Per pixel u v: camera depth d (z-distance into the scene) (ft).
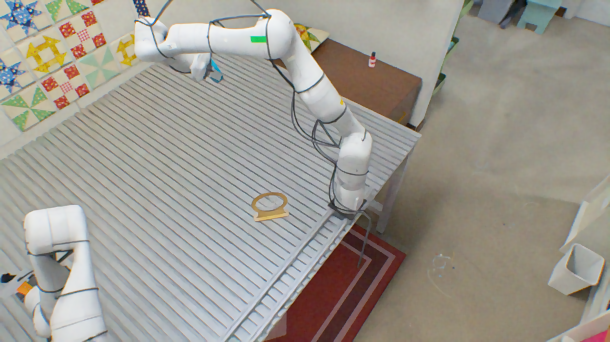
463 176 8.158
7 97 5.188
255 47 2.911
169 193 4.717
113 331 3.729
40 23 5.061
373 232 7.380
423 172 8.242
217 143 5.209
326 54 8.152
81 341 2.349
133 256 4.210
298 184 4.796
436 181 8.091
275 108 5.610
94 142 5.260
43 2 4.967
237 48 2.947
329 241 4.218
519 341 6.138
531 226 7.399
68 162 5.049
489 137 8.825
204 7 7.091
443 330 6.261
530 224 7.426
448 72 10.278
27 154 5.199
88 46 5.722
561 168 8.243
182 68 3.556
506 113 9.292
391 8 7.204
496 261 6.974
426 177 8.159
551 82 9.957
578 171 8.186
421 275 6.838
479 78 10.105
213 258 4.179
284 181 4.798
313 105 3.291
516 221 7.472
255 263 4.177
